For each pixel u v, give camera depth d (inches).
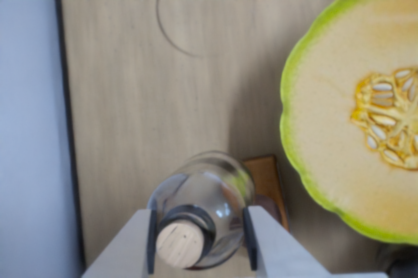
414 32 13.86
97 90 18.15
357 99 14.23
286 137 14.54
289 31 17.15
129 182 18.32
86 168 18.47
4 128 15.74
